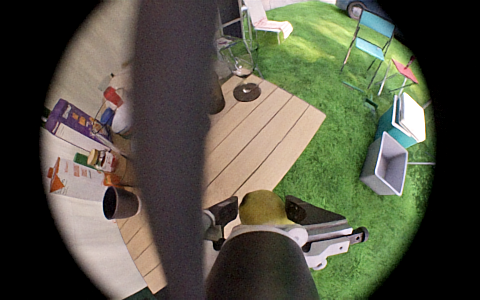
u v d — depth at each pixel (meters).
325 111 1.031
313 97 1.107
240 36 0.857
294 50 1.446
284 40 1.655
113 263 0.517
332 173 0.809
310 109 0.308
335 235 0.067
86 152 1.020
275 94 0.347
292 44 1.579
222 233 0.095
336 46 1.439
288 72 1.327
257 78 0.387
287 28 1.455
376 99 0.971
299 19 2.028
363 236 0.059
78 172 0.183
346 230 0.066
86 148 0.307
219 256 0.053
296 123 0.300
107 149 0.391
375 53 0.707
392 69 1.092
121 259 0.607
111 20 0.625
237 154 0.298
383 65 1.161
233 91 0.381
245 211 0.147
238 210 0.167
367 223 0.596
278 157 0.276
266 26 1.499
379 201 0.621
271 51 1.525
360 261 0.487
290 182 0.853
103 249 0.548
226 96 0.377
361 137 0.865
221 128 0.333
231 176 0.279
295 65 1.312
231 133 0.322
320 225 0.078
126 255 0.681
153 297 0.317
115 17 0.636
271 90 0.356
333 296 0.440
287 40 1.610
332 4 2.921
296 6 2.672
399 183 0.502
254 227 0.067
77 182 0.170
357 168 0.772
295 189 0.837
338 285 0.463
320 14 2.178
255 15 1.436
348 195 0.709
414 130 0.429
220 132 0.329
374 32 1.630
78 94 0.776
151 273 0.205
